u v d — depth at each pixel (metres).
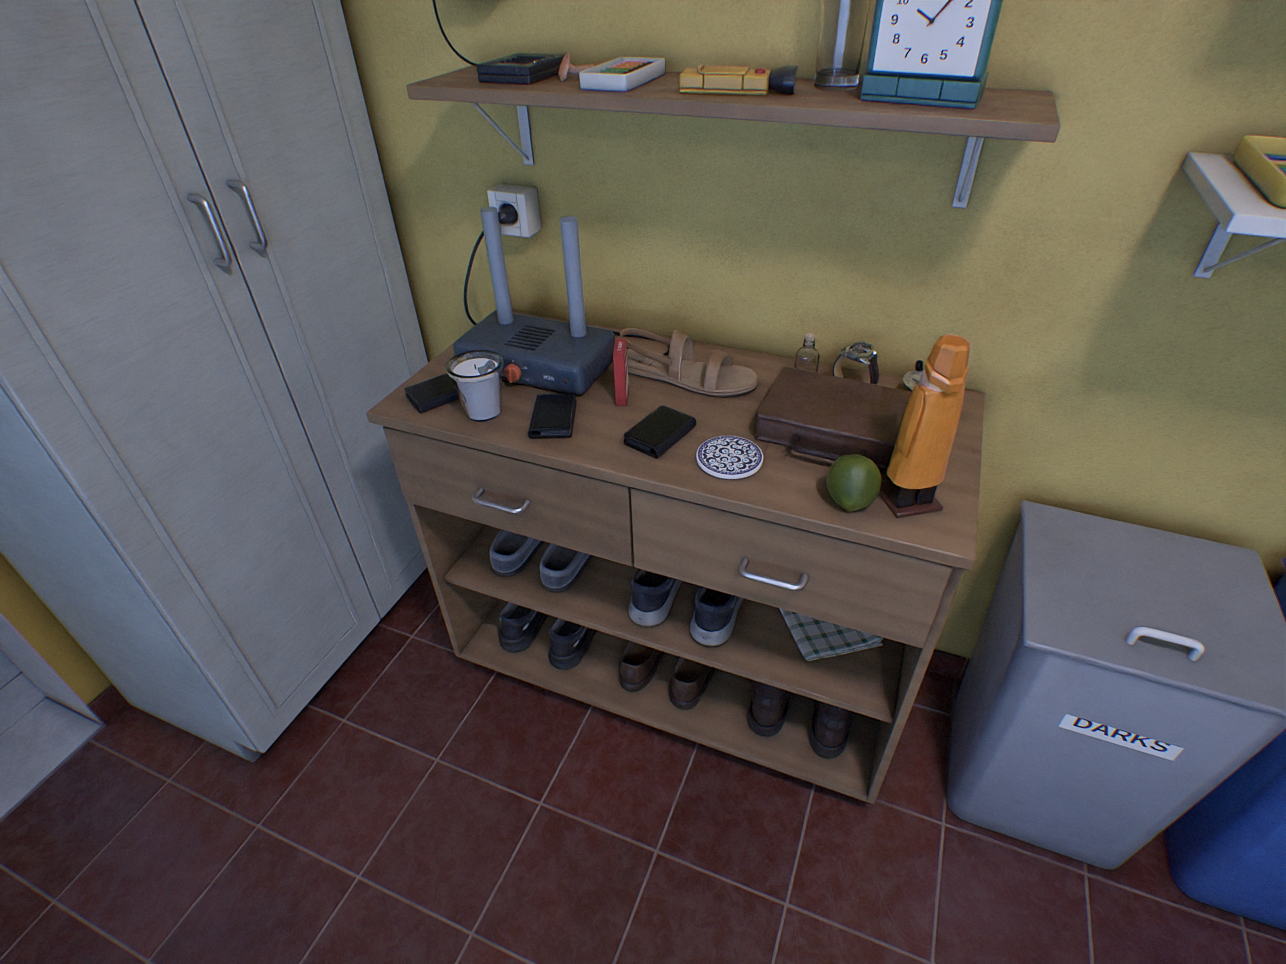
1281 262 0.930
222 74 1.031
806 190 1.112
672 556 1.105
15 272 0.848
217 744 1.518
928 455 0.886
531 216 1.293
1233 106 0.855
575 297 1.181
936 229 1.072
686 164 1.160
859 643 1.309
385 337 1.488
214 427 1.153
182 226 1.026
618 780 1.452
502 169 1.294
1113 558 1.133
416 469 1.225
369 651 1.721
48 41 0.823
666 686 1.540
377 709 1.594
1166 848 1.320
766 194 1.140
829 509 0.961
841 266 1.163
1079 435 1.178
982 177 1.007
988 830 1.355
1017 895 1.264
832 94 0.920
